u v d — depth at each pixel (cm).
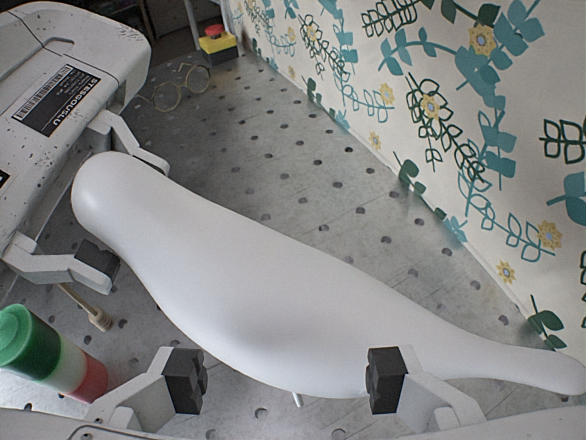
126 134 15.5
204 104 62.4
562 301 26.2
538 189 25.1
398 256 38.8
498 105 25.4
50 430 6.3
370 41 37.3
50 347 24.5
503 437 6.0
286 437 28.5
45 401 31.1
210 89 65.7
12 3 227.5
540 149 23.2
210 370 33.0
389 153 45.6
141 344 35.2
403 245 39.6
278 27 57.2
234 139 54.5
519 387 27.8
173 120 60.4
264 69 68.5
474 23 23.1
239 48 77.3
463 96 28.8
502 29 21.0
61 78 14.1
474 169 32.0
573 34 17.0
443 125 33.5
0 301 12.2
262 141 53.4
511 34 20.6
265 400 30.8
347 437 27.9
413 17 29.0
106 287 13.2
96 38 15.8
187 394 10.3
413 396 9.5
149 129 59.7
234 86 65.3
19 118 12.6
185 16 277.6
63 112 13.6
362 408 29.4
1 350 21.1
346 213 43.3
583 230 21.8
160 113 62.6
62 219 48.4
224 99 62.6
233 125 56.9
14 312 23.2
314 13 44.6
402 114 39.1
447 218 39.8
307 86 58.7
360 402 29.8
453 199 37.3
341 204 44.2
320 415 29.5
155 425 9.7
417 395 9.4
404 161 43.2
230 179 49.0
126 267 41.6
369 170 48.2
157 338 35.5
